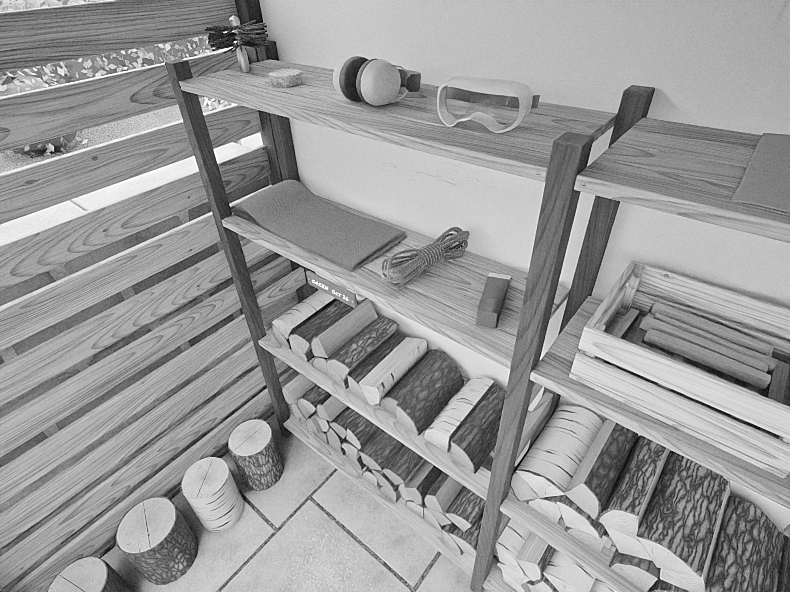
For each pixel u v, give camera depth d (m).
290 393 1.880
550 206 0.653
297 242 1.238
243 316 1.720
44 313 1.179
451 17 0.942
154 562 1.523
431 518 1.613
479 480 1.223
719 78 0.718
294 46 1.268
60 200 1.112
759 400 0.634
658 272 0.876
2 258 1.066
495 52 0.920
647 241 0.915
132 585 1.626
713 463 0.697
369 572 1.623
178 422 1.769
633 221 0.913
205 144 1.248
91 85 1.074
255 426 1.834
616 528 0.987
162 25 1.142
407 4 0.990
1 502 1.277
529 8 0.840
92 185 1.153
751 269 0.822
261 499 1.853
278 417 1.998
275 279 1.770
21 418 1.233
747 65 0.690
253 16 1.266
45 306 1.174
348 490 1.866
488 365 1.419
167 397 1.684
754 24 0.664
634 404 0.773
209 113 1.320
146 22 1.113
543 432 1.189
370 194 1.372
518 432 0.983
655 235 0.899
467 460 1.228
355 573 1.623
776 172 0.581
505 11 0.869
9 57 0.948
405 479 1.583
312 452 2.012
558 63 0.855
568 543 1.090
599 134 0.758
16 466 1.271
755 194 0.538
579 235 1.002
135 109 1.165
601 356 0.766
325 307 1.684
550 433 1.170
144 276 1.350
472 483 1.217
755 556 0.937
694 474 1.008
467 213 1.171
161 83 1.189
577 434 1.143
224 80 1.119
